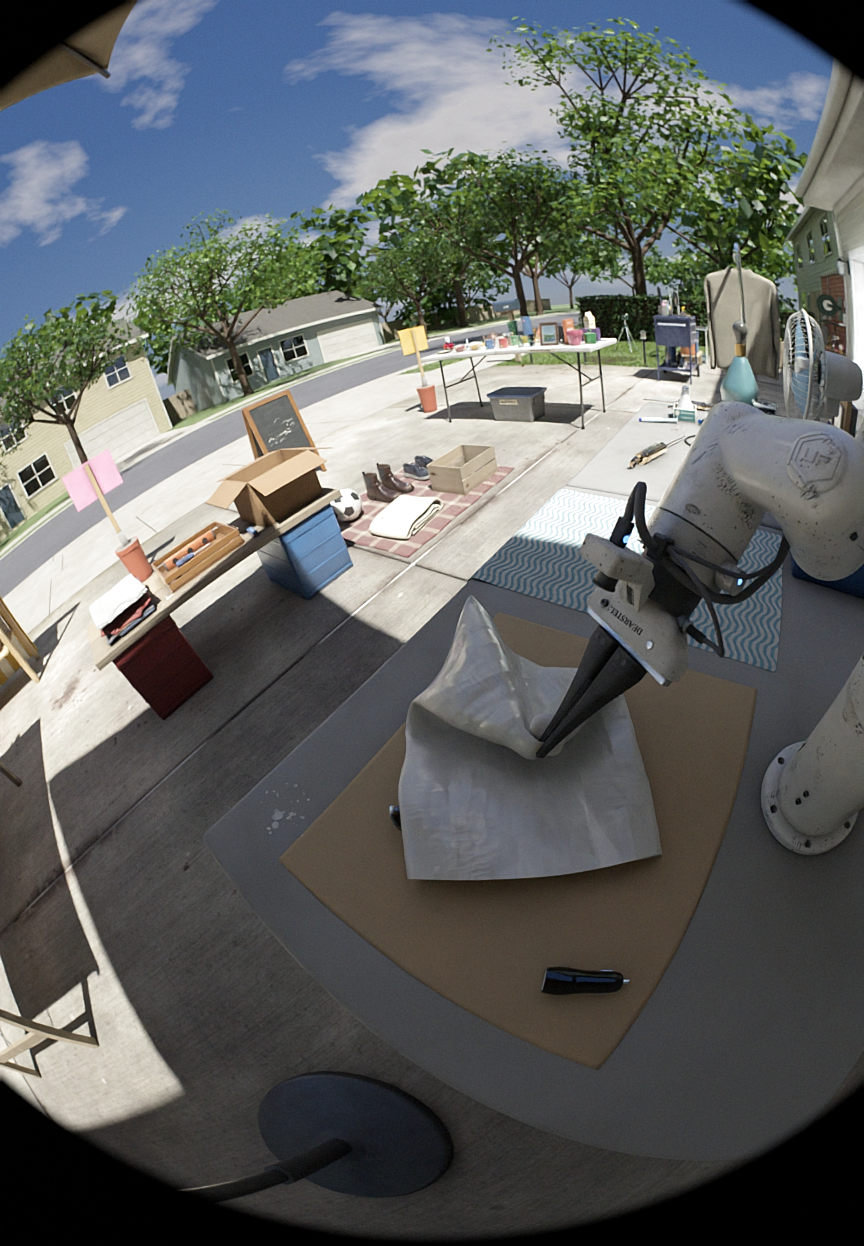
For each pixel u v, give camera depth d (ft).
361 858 1.088
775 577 1.605
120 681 5.936
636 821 0.938
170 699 5.048
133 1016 1.540
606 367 18.495
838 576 0.659
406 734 1.392
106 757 4.520
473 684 1.245
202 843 3.406
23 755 4.632
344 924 0.911
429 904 0.938
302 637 5.949
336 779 1.345
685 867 0.833
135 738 4.781
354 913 0.938
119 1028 1.336
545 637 1.698
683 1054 0.371
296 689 5.106
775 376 5.616
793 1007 0.318
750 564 1.724
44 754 4.637
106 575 10.360
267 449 10.821
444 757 1.283
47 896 2.506
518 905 0.890
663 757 1.138
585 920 0.805
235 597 7.320
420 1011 0.669
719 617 1.527
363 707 1.598
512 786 1.119
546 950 0.762
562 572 2.015
